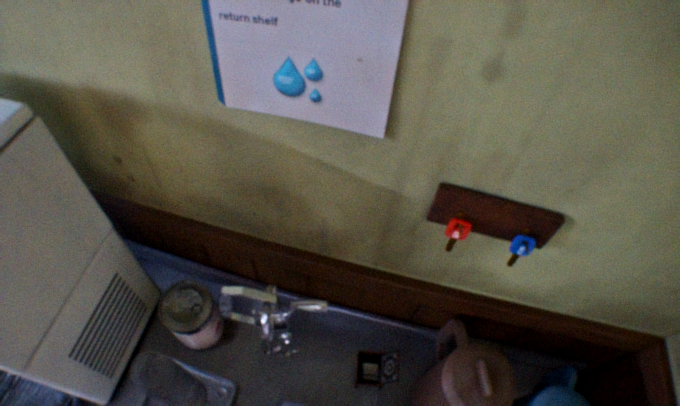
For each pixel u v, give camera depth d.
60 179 0.439
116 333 0.630
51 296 0.461
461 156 0.380
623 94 0.272
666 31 0.225
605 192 0.355
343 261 0.611
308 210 0.529
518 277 0.519
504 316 0.582
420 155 0.395
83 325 0.537
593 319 0.555
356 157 0.424
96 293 0.557
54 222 0.444
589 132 0.310
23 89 0.485
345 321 0.778
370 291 0.673
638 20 0.227
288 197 0.518
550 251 0.454
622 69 0.257
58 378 0.497
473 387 0.503
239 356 0.725
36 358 0.450
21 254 0.401
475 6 0.259
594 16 0.236
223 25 0.325
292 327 0.766
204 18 0.324
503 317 0.586
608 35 0.242
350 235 0.550
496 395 0.498
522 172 0.371
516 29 0.263
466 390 0.502
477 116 0.336
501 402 0.493
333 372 0.715
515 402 0.562
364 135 0.395
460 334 0.581
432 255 0.534
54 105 0.496
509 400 0.498
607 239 0.407
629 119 0.287
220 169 0.510
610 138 0.307
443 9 0.269
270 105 0.389
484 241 0.477
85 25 0.366
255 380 0.699
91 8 0.346
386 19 0.284
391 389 0.698
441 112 0.345
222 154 0.483
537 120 0.319
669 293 0.449
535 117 0.317
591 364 0.692
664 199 0.337
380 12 0.281
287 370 0.714
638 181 0.331
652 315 0.501
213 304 0.679
